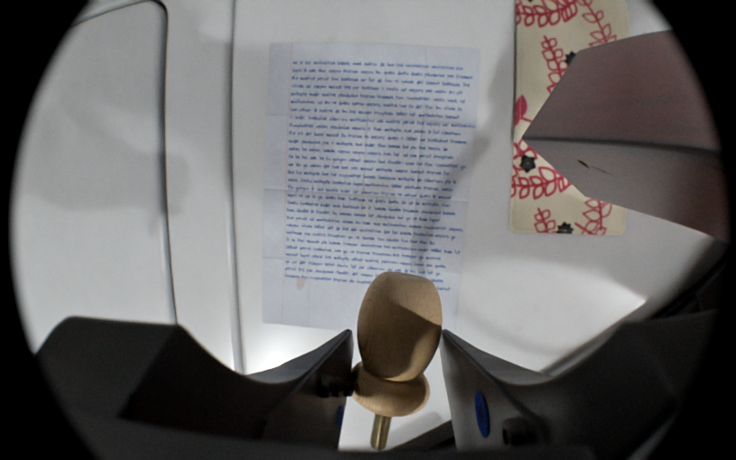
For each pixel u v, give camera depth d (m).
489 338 0.327
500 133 0.300
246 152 0.321
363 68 0.302
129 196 0.329
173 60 0.310
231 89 0.317
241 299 0.343
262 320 0.343
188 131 0.319
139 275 0.340
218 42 0.305
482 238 0.314
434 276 0.323
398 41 0.296
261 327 0.345
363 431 0.352
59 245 0.345
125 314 0.348
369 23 0.296
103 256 0.341
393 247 0.322
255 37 0.305
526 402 0.053
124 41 0.307
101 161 0.326
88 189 0.332
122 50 0.308
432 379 0.338
